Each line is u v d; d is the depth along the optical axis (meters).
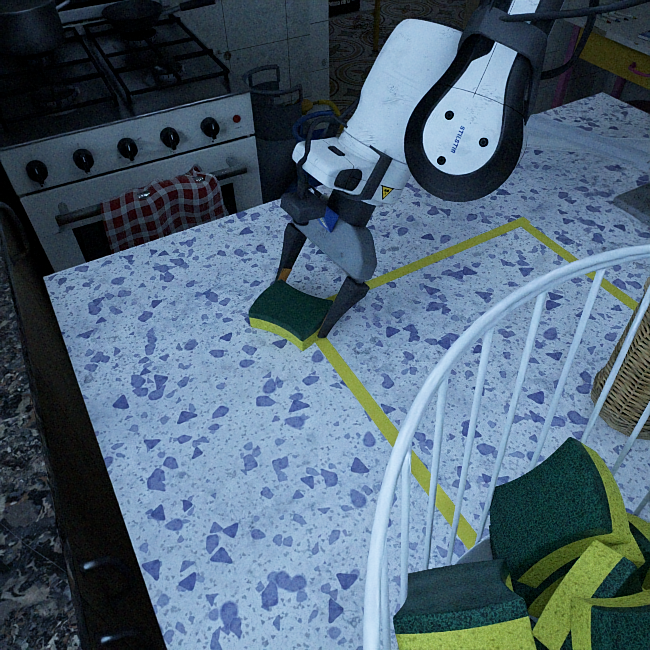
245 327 0.702
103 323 0.712
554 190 0.896
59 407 0.991
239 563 0.503
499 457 0.377
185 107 1.182
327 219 0.616
